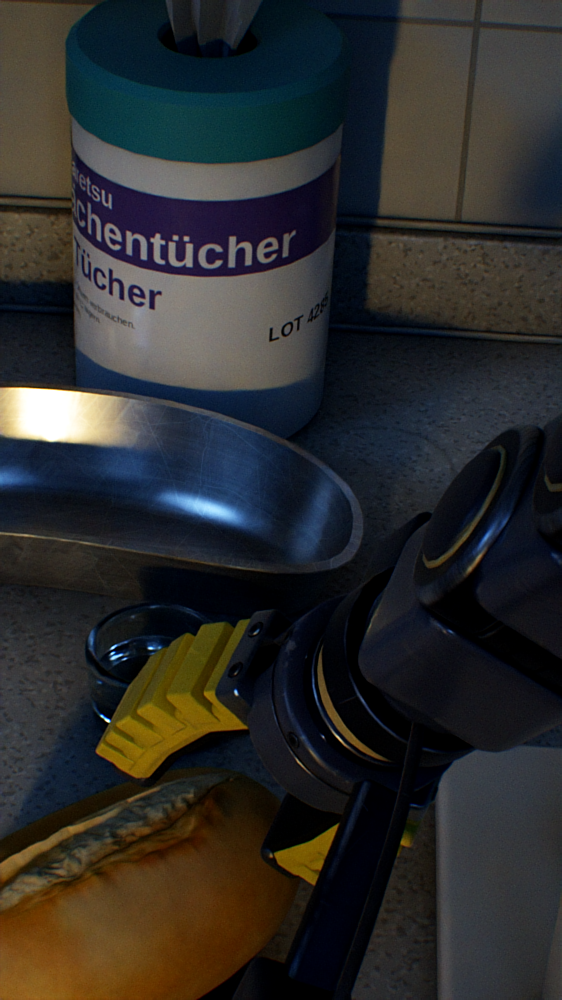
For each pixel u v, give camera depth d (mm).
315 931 485
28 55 980
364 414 986
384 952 732
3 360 1008
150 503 920
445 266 1021
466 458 962
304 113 867
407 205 1015
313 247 914
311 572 827
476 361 1025
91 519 912
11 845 693
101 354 939
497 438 465
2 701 823
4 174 1015
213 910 681
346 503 865
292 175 883
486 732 486
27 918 665
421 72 976
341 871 490
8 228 1020
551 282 1023
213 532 908
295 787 540
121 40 886
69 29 972
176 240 887
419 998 716
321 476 880
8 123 1000
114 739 594
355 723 507
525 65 972
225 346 916
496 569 430
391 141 996
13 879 678
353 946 468
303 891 752
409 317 1038
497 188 1008
